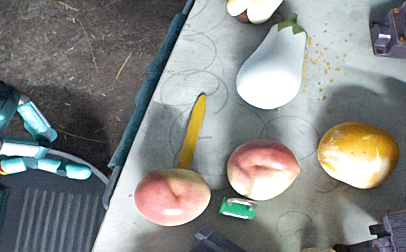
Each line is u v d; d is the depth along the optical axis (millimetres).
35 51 1579
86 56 1583
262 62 585
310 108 656
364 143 588
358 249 587
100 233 615
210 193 630
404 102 665
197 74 657
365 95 663
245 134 645
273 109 653
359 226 631
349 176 605
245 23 674
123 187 626
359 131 597
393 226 545
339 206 634
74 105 1551
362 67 671
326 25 680
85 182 1259
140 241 615
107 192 692
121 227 617
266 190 573
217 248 570
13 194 1245
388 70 672
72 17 1607
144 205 558
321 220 630
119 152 697
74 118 1544
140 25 1611
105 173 1518
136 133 701
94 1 1622
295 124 651
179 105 648
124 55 1589
